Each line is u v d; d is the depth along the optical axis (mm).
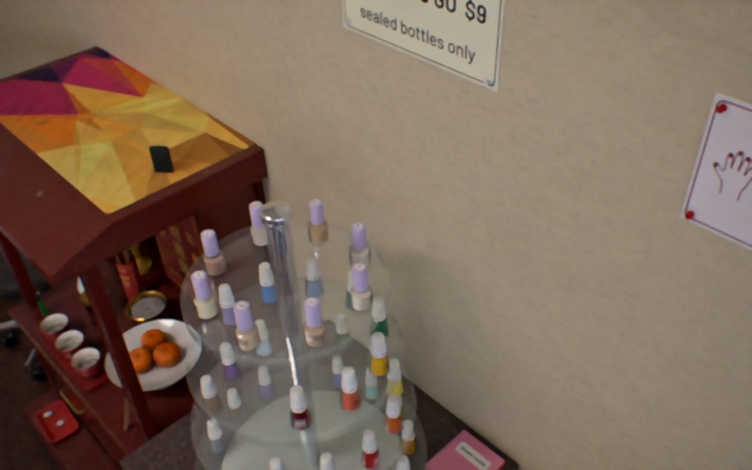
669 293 915
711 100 756
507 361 1234
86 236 1313
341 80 1201
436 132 1091
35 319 2008
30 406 2205
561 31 849
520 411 1275
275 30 1271
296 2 1190
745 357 877
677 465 1051
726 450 969
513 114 963
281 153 1459
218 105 1558
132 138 1537
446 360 1374
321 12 1155
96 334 1960
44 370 2419
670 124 804
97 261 1333
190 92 1626
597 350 1060
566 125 908
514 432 1321
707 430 977
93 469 2034
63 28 2007
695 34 736
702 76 751
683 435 1014
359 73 1158
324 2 1138
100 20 1799
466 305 1244
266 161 1520
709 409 957
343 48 1158
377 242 1355
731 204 793
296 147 1406
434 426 1426
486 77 964
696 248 855
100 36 1846
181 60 1584
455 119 1048
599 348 1055
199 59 1523
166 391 1808
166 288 2094
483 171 1057
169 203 1390
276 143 1454
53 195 1404
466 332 1282
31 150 1509
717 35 720
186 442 1408
